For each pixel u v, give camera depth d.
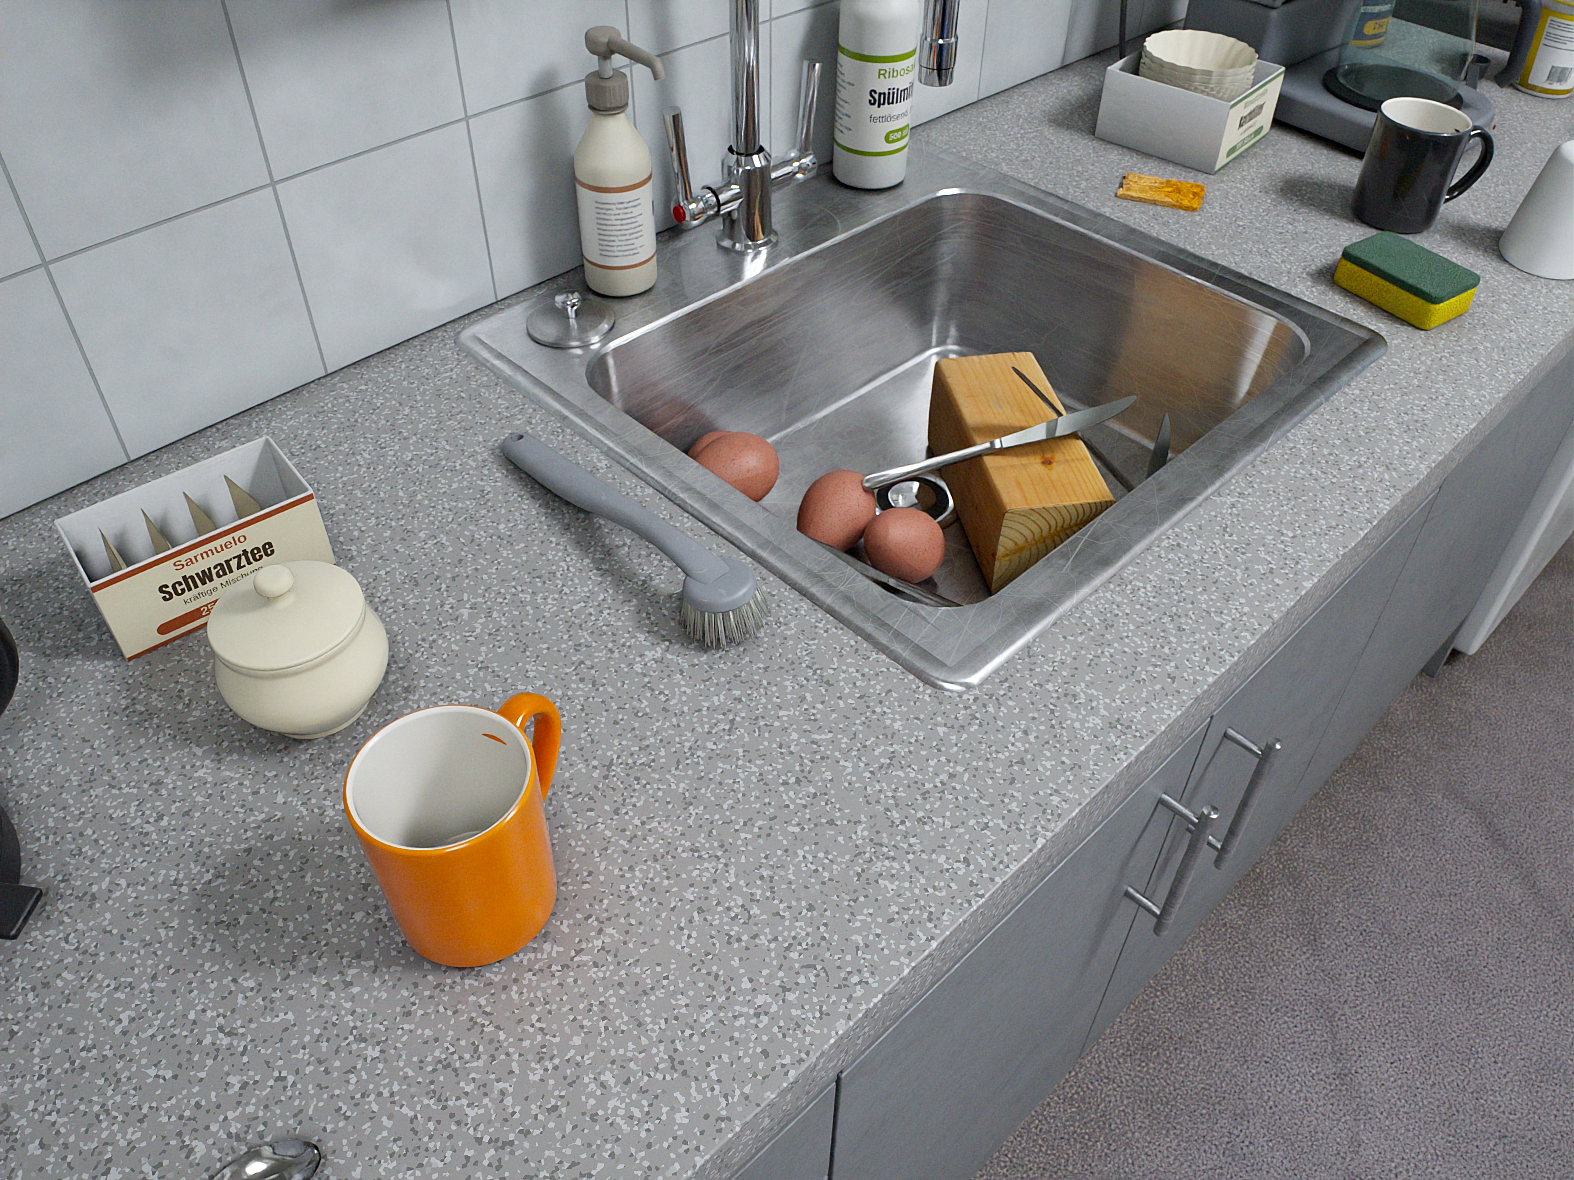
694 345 0.982
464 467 0.813
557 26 0.877
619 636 0.701
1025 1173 1.357
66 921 0.561
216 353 0.820
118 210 0.726
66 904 0.568
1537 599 2.047
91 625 0.703
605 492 0.751
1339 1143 1.379
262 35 0.733
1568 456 1.623
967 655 0.689
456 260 0.920
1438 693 1.889
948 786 0.625
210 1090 0.504
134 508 0.706
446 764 0.558
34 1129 0.489
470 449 0.828
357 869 0.585
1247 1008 1.504
